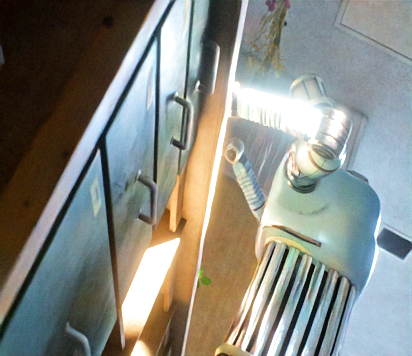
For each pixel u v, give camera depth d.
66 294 0.828
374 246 1.815
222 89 1.291
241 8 1.096
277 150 4.173
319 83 2.212
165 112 1.031
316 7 3.865
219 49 1.206
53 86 0.765
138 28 0.675
